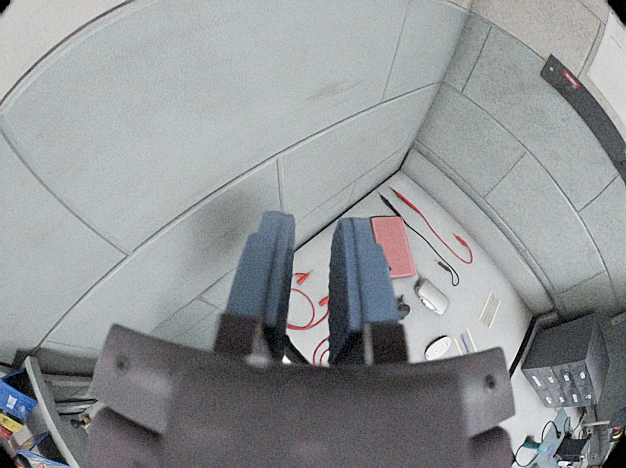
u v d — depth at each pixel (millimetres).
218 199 252
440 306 485
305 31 156
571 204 291
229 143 205
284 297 64
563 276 367
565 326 337
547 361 323
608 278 212
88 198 126
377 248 72
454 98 432
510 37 218
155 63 102
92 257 160
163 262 253
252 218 334
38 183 80
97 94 85
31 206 81
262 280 60
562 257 358
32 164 69
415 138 605
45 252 108
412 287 530
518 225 461
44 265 111
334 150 353
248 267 63
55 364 163
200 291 378
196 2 85
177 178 189
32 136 59
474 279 543
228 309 53
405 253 547
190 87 135
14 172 56
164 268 262
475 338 467
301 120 250
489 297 517
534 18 138
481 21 243
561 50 136
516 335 462
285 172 308
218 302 474
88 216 135
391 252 547
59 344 162
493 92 340
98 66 73
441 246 585
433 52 305
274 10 123
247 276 61
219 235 304
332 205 530
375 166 540
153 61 100
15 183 60
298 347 459
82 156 103
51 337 145
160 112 132
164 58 104
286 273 70
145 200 176
